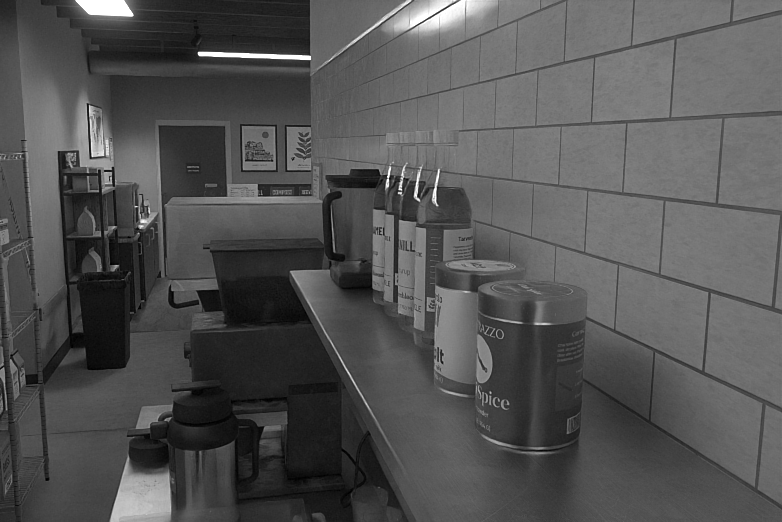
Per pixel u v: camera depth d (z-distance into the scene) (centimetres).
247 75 837.7
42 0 586.9
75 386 556.9
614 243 78.5
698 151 64.4
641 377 74.2
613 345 79.3
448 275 78.9
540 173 96.1
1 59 516.6
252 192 639.4
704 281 64.1
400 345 100.3
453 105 130.6
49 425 479.5
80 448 443.8
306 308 129.1
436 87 140.3
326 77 279.0
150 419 249.5
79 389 550.2
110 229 706.8
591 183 83.0
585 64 83.6
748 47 58.0
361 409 79.8
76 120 722.7
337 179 135.9
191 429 168.1
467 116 123.4
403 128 166.0
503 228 109.2
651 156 71.4
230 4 620.1
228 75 833.8
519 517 54.0
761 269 57.3
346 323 112.5
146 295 823.5
